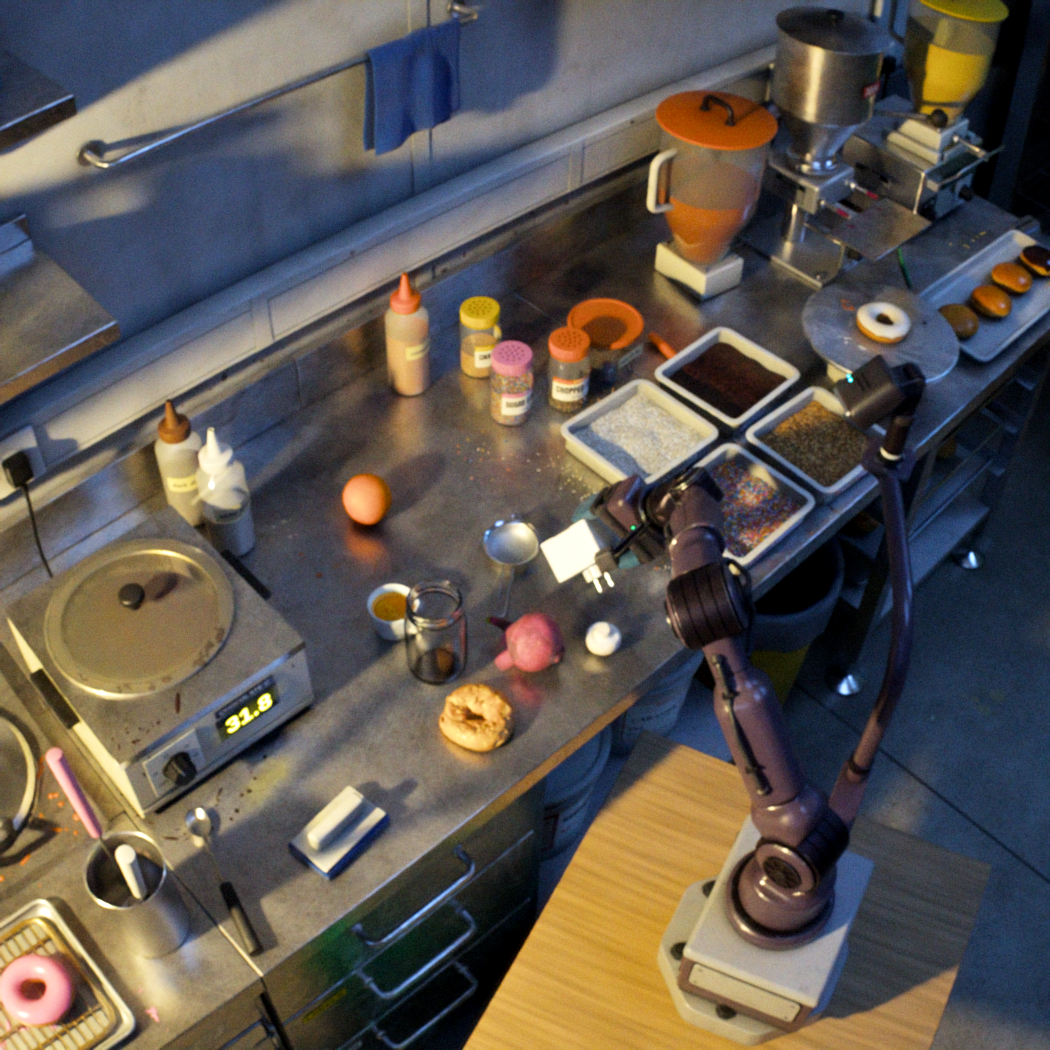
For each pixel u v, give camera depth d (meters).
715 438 1.842
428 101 1.664
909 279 2.206
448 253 1.996
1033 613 2.839
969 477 2.678
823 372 2.020
